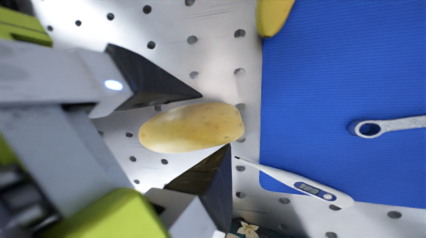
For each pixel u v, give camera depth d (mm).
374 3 90
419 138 98
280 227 141
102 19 137
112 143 165
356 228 122
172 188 59
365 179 111
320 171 117
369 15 91
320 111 108
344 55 98
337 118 107
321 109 108
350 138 107
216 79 124
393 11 88
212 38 118
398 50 92
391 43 92
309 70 105
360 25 93
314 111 109
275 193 132
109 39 140
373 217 117
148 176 163
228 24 113
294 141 117
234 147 132
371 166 108
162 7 122
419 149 99
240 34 121
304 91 108
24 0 154
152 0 123
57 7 146
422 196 104
